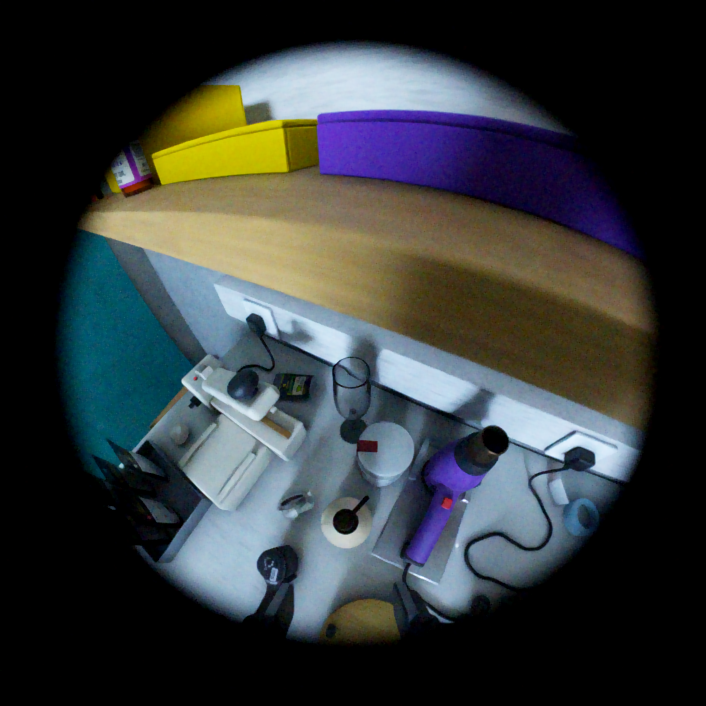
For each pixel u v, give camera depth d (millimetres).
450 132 54
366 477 371
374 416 499
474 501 372
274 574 235
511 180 54
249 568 297
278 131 80
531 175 50
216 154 99
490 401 322
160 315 939
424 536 291
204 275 619
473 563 300
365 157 72
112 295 673
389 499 385
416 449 447
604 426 256
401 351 360
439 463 327
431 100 162
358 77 169
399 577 295
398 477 372
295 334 467
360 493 393
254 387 293
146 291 840
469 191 63
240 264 64
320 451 447
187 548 305
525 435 331
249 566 299
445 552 314
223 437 399
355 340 383
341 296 53
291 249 50
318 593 278
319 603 268
